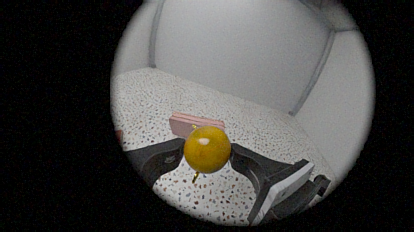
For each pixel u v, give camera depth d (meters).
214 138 0.060
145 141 0.147
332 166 0.240
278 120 0.600
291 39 0.515
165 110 0.293
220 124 0.255
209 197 0.114
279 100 0.733
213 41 0.527
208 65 0.599
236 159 0.063
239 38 0.523
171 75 0.588
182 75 0.626
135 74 0.354
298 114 0.727
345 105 0.315
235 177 0.188
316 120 0.510
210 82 0.657
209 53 0.562
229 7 0.426
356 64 0.258
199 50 0.549
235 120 0.440
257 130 0.427
